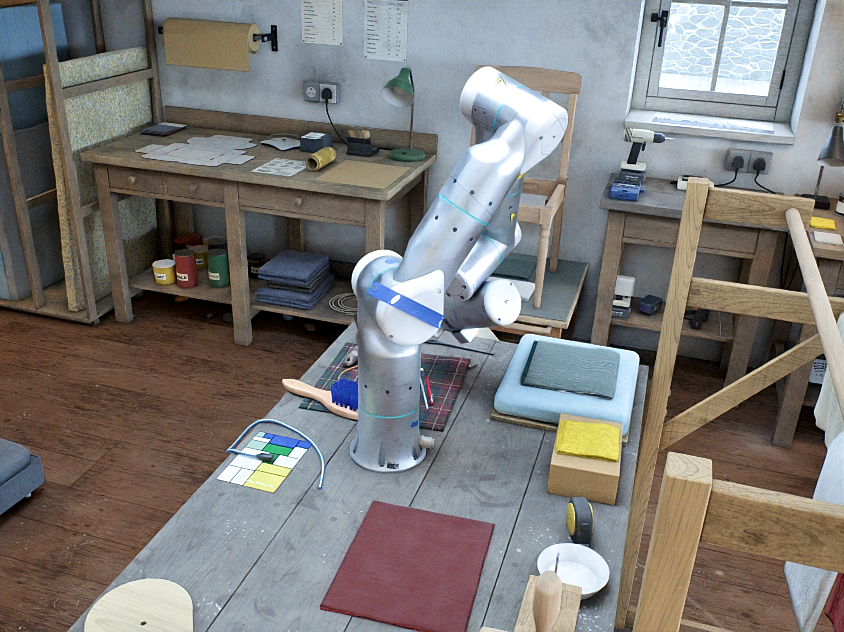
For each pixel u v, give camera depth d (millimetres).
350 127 3964
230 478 1591
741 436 3324
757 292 1868
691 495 819
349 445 1706
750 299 1879
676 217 3242
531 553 1429
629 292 3532
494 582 1363
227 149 3819
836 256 2873
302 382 1889
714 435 3324
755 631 2389
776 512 811
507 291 1702
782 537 820
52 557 2564
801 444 3286
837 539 802
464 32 3637
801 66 3525
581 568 1397
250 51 3832
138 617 1256
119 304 4018
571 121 3437
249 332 3873
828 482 937
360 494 1560
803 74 3444
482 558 1406
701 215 1825
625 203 3282
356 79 3879
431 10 3642
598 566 1381
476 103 1424
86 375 3585
